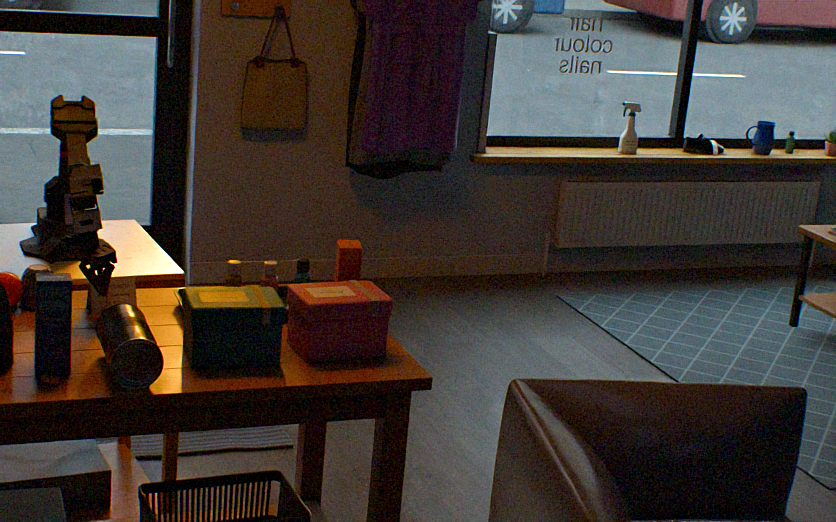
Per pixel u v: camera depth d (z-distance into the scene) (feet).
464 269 20.180
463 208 19.919
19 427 8.384
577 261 20.870
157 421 8.712
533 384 9.688
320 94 18.593
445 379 16.163
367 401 9.237
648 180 20.793
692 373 17.076
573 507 7.993
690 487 9.612
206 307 8.841
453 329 17.885
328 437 14.285
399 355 9.531
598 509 7.873
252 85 18.007
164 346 9.280
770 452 9.883
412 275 19.888
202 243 18.595
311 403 9.084
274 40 18.133
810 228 18.821
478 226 20.099
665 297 20.032
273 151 18.584
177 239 18.929
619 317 18.940
